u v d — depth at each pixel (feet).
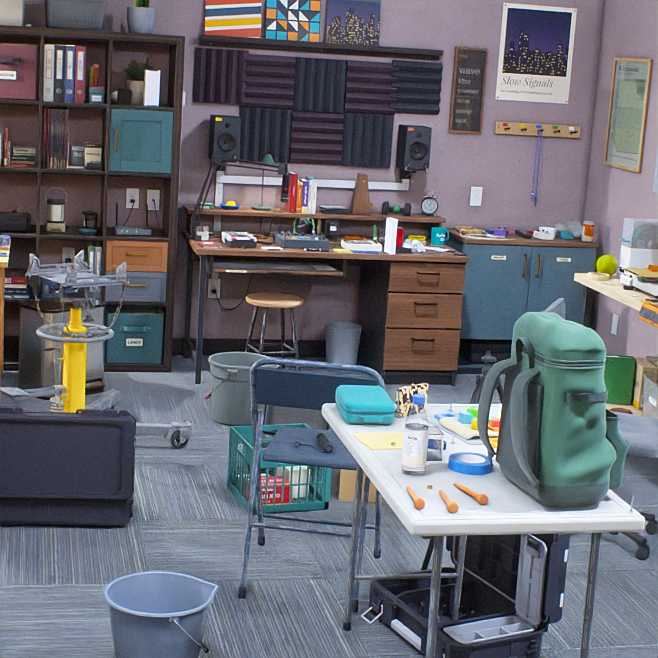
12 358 23.857
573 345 10.427
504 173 26.164
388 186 25.631
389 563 15.810
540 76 25.889
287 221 25.451
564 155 26.348
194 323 25.495
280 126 24.978
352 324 25.288
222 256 24.127
